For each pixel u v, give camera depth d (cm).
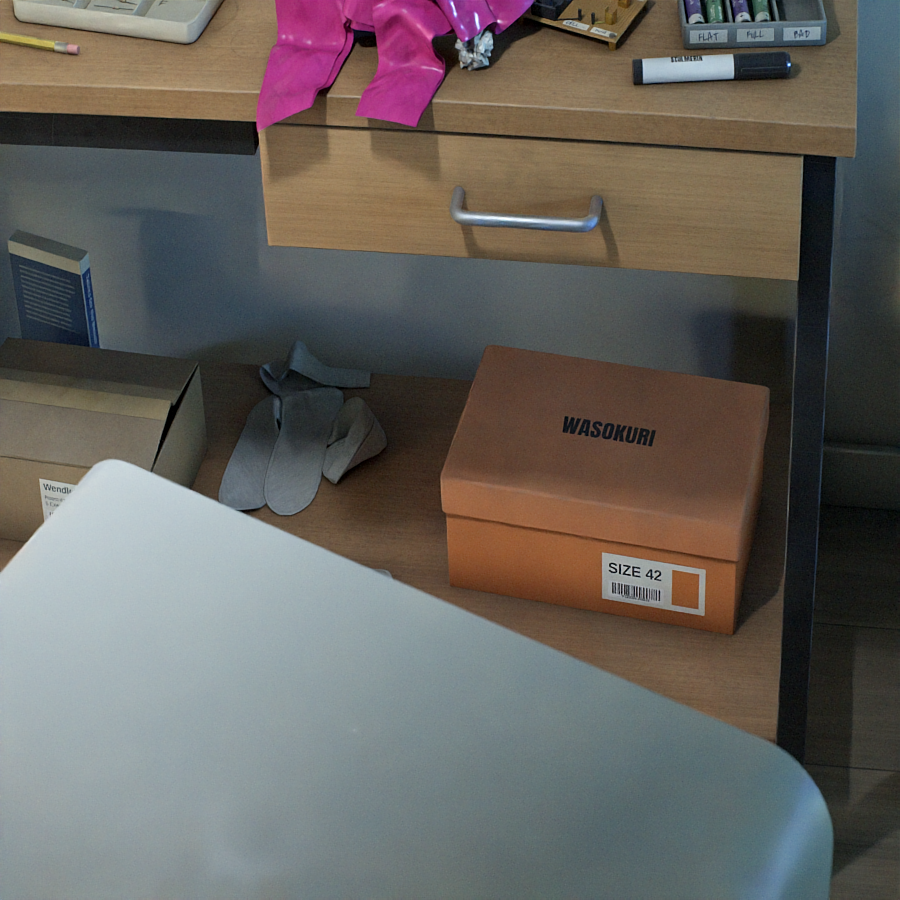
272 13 201.7
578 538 234.9
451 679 126.3
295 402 263.7
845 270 258.9
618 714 123.8
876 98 247.3
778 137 186.5
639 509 230.6
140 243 273.5
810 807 120.7
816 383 199.7
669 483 233.2
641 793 119.8
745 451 236.0
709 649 234.4
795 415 201.7
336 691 126.1
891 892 232.4
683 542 230.8
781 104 187.5
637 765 121.2
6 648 129.7
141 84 194.6
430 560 245.8
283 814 120.1
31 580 133.5
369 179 195.7
